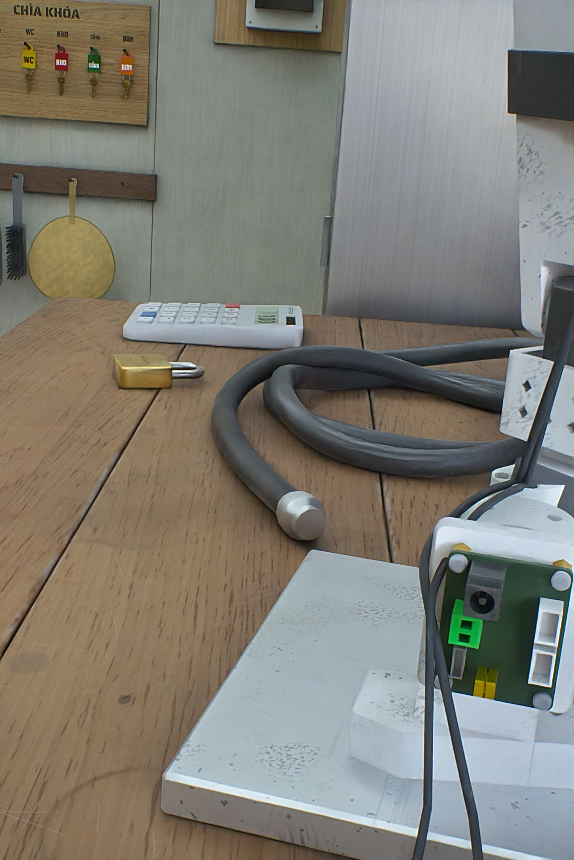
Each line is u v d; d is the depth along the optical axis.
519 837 0.295
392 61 1.054
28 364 0.810
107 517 0.533
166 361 0.782
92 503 0.559
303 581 0.443
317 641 0.395
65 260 3.101
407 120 1.070
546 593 0.287
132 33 2.949
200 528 0.528
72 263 3.103
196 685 0.388
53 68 2.984
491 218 1.094
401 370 0.788
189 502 0.560
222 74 2.989
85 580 0.463
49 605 0.439
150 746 0.350
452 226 1.098
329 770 0.319
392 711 0.324
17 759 0.338
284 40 2.943
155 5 2.944
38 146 3.067
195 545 0.507
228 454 0.604
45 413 0.694
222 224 3.110
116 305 1.052
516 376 0.366
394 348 0.950
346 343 0.956
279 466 0.624
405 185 1.088
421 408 0.766
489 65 1.052
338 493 0.588
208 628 0.429
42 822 0.310
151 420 0.694
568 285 0.351
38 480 0.576
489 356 0.846
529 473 0.336
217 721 0.340
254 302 3.172
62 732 0.354
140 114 3.011
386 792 0.311
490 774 0.317
